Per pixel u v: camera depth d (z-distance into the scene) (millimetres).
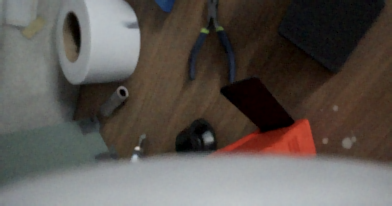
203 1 372
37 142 503
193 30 389
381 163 245
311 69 280
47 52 543
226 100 359
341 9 236
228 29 348
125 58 459
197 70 390
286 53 298
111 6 439
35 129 522
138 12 474
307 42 258
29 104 585
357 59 251
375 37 241
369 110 248
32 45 512
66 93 642
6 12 444
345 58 237
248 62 331
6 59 492
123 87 512
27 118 602
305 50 260
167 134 446
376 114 245
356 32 229
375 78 243
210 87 376
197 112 396
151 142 478
